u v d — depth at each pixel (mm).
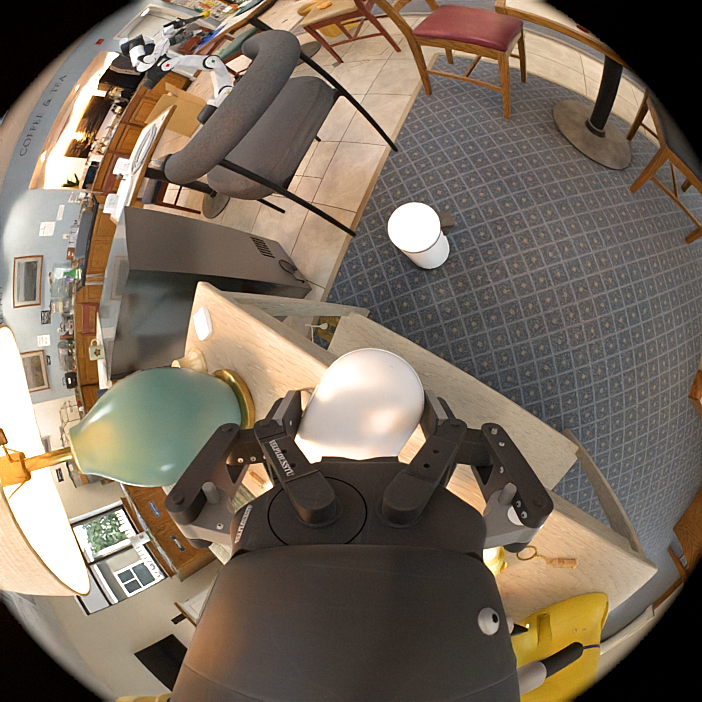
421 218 681
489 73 537
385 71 805
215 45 768
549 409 765
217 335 431
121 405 225
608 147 346
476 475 104
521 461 80
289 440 99
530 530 57
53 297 2224
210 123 367
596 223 542
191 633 1297
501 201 748
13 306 1506
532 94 474
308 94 519
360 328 936
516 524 60
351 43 818
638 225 405
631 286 500
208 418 304
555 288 704
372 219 1037
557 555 179
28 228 1281
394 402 126
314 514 64
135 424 225
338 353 996
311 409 143
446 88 694
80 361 2724
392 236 740
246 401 384
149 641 901
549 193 628
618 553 117
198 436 284
